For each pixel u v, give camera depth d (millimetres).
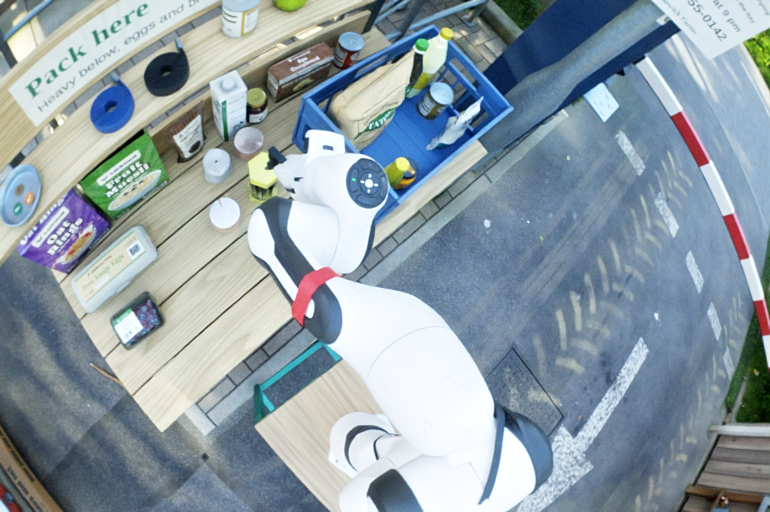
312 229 565
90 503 1324
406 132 1188
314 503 1710
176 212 962
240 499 1604
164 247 941
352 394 1031
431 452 374
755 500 1771
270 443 946
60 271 783
